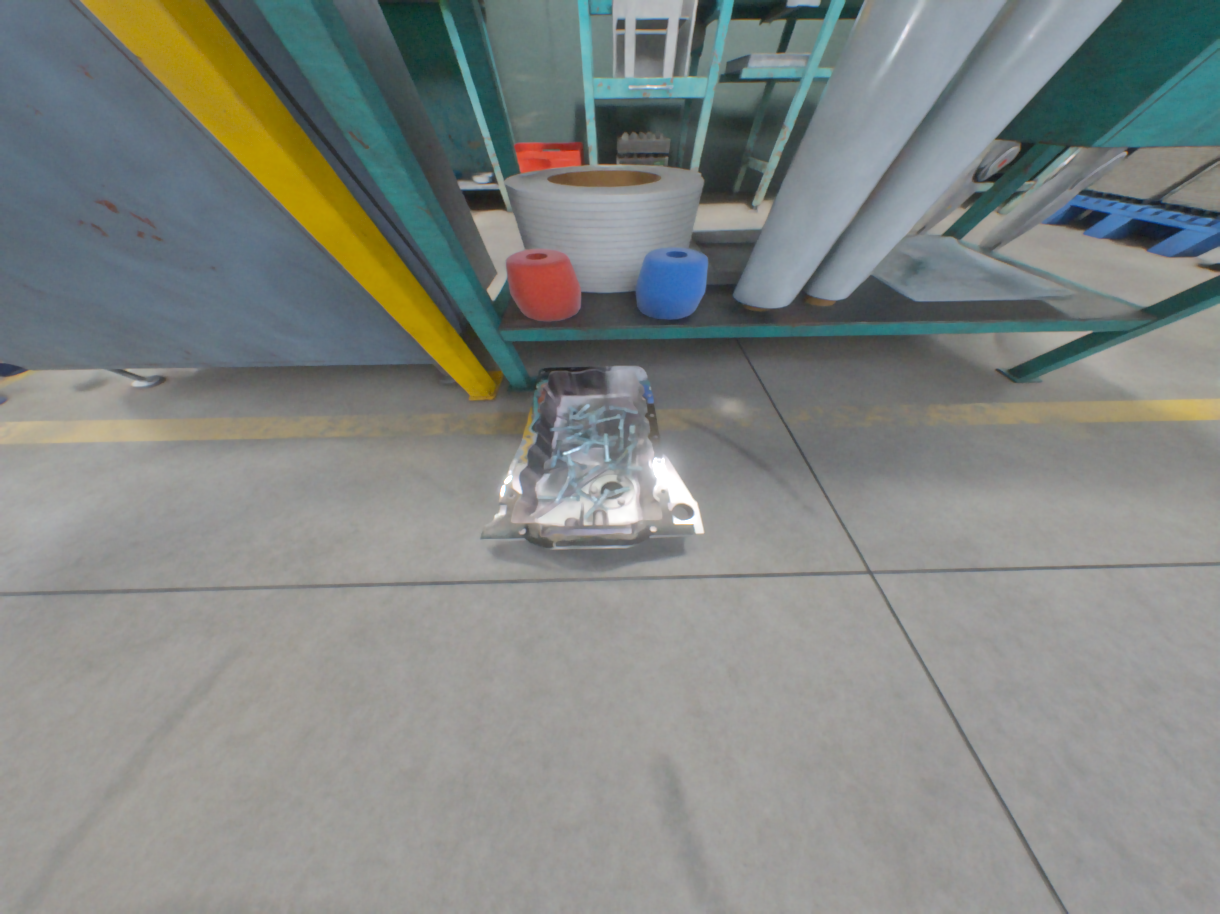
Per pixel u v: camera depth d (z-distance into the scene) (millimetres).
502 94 1571
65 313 420
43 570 390
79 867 237
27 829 250
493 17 1362
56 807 258
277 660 325
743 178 1987
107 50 203
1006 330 493
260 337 475
